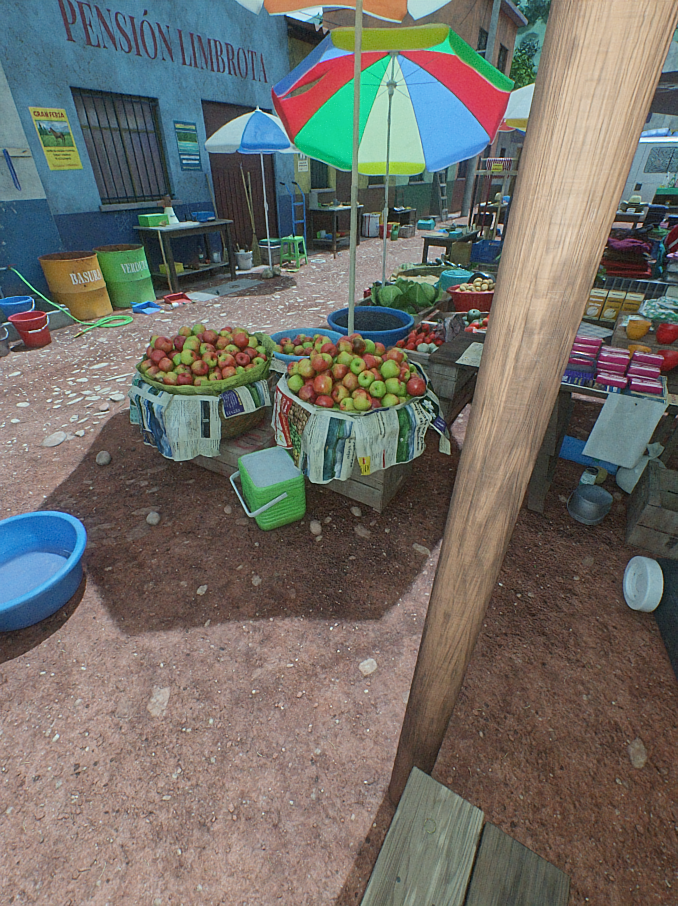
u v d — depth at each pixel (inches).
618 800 43.65
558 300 13.96
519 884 26.39
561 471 90.58
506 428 17.01
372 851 40.45
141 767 46.08
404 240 364.30
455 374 93.72
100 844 40.85
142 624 60.52
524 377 15.68
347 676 54.28
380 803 43.50
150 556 70.94
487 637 58.74
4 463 93.04
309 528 76.03
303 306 195.46
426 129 139.80
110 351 148.80
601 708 51.11
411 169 152.68
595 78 10.85
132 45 181.29
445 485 86.64
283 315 183.76
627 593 63.30
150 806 43.29
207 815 42.70
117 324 171.63
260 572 68.06
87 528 76.30
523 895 26.00
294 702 51.70
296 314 185.29
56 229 177.68
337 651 56.94
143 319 179.17
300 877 38.99
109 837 41.28
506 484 18.39
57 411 112.78
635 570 63.45
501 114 116.79
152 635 59.05
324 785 44.78
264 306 195.30
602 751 47.35
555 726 49.44
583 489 77.18
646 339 70.31
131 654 56.80
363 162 153.19
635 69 10.62
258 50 235.32
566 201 12.42
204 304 198.80
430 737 31.97
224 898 37.79
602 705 51.43
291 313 185.47
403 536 74.60
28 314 153.08
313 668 55.14
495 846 27.86
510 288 14.56
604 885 38.54
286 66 255.39
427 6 102.98
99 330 167.27
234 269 240.12
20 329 146.76
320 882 38.73
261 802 43.61
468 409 113.32
